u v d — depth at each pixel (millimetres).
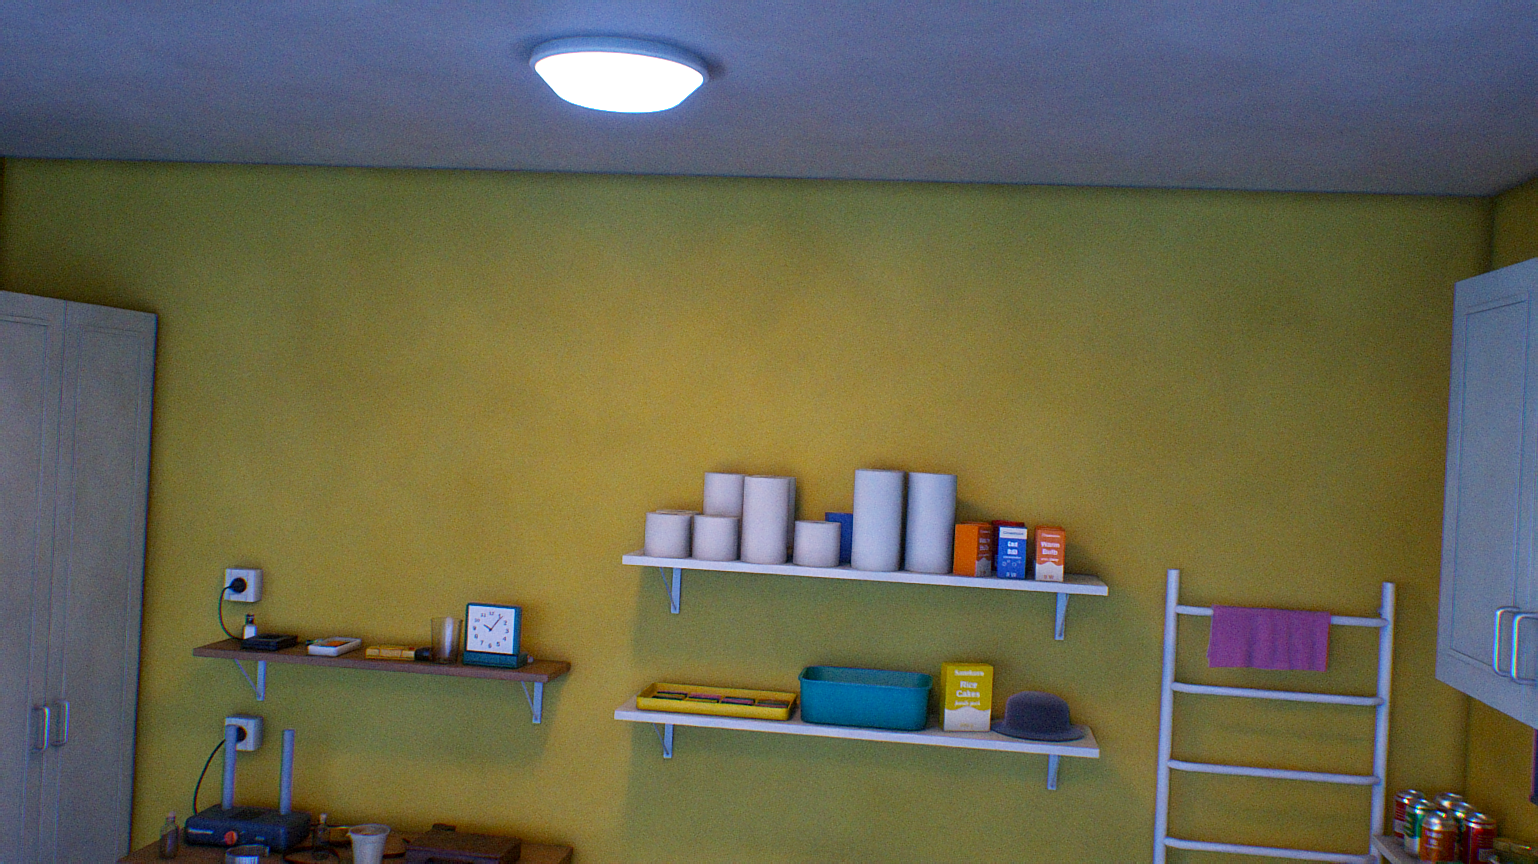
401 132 3184
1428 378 3311
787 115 2812
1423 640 3306
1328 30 2068
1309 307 3348
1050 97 2555
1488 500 2357
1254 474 3361
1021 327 3438
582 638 3577
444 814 3621
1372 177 3136
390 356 3653
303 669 3676
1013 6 2030
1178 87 2438
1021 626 3431
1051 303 3429
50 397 3300
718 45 2318
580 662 3577
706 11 2131
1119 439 3404
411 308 3646
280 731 3683
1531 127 2598
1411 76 2293
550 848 3538
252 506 3699
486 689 3610
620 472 3568
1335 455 3337
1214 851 3271
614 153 3306
